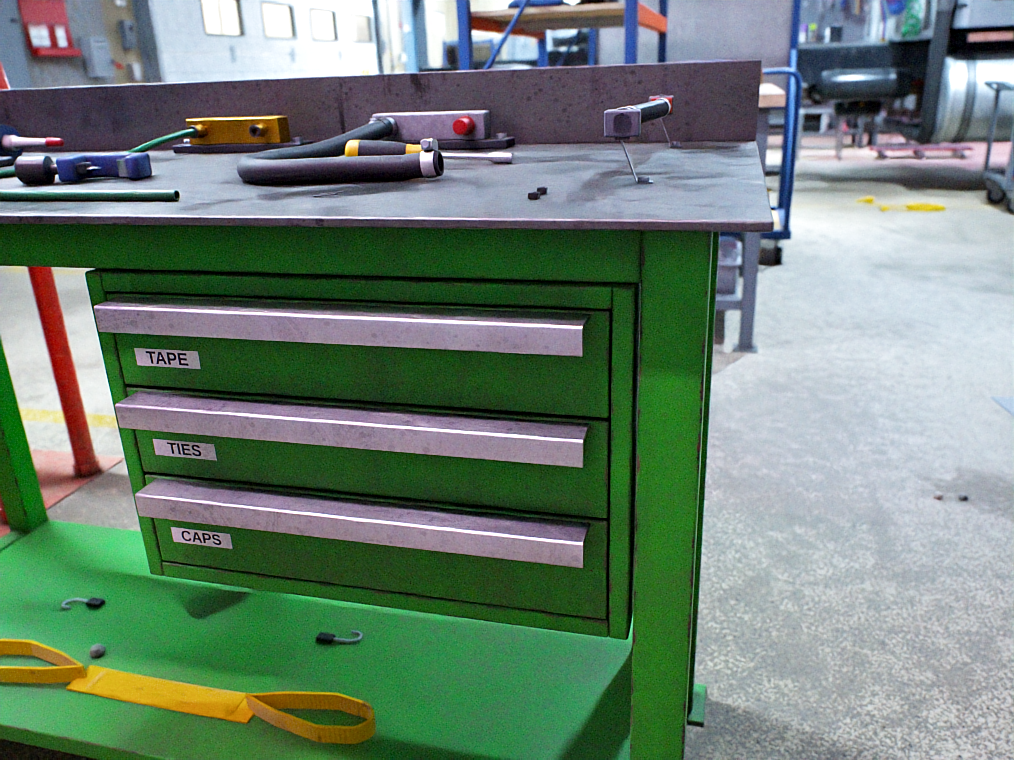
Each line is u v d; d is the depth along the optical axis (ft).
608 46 15.757
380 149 3.002
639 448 2.169
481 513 2.372
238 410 2.369
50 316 6.822
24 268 16.096
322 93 3.965
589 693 3.714
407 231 2.151
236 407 2.392
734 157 2.937
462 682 3.811
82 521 6.610
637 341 2.161
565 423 2.200
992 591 5.321
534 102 3.724
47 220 2.223
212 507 2.493
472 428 2.191
